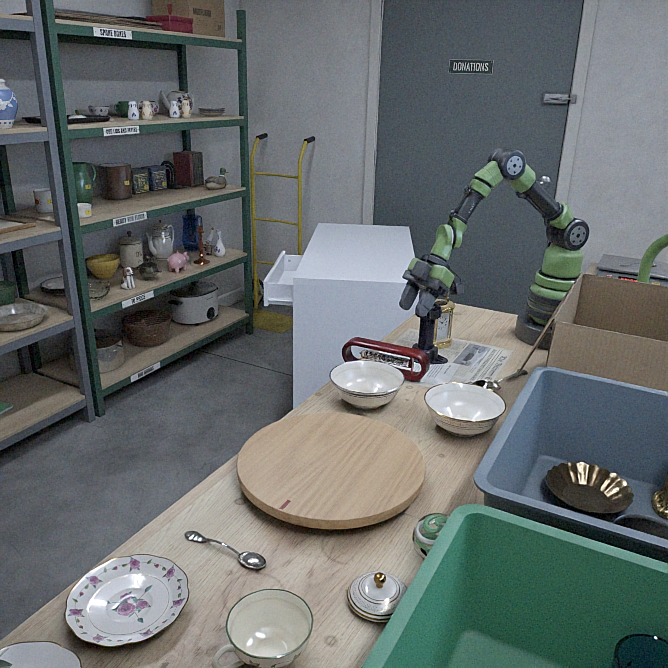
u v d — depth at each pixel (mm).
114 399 2965
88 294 2598
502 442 803
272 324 3923
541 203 1394
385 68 3417
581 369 1053
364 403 1164
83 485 2326
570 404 1012
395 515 907
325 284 2415
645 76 2832
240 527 874
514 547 658
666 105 2830
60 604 732
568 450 1031
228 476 987
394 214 3685
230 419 2819
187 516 892
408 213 3639
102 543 2035
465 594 691
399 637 513
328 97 3638
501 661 670
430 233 3614
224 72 3725
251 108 3915
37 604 1783
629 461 987
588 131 3029
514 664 666
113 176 2921
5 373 2821
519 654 678
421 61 3309
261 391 3083
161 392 3045
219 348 3567
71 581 1873
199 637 695
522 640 678
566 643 653
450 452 1068
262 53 3749
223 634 700
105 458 2499
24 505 2204
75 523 2123
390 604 724
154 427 2735
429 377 1342
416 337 1555
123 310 3401
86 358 2660
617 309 1355
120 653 671
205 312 3518
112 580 758
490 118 3236
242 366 3348
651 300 1314
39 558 1959
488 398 1164
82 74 2851
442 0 3153
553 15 2933
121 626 695
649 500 944
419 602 551
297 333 2504
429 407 1097
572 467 992
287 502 867
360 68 3485
